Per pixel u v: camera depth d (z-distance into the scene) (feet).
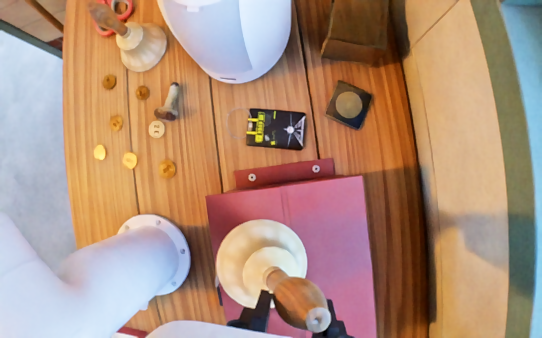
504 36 0.667
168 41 1.552
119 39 1.368
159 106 1.537
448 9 0.981
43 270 0.674
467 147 1.022
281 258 0.768
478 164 0.959
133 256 1.089
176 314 1.486
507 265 0.803
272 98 1.524
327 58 1.525
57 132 4.566
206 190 1.511
